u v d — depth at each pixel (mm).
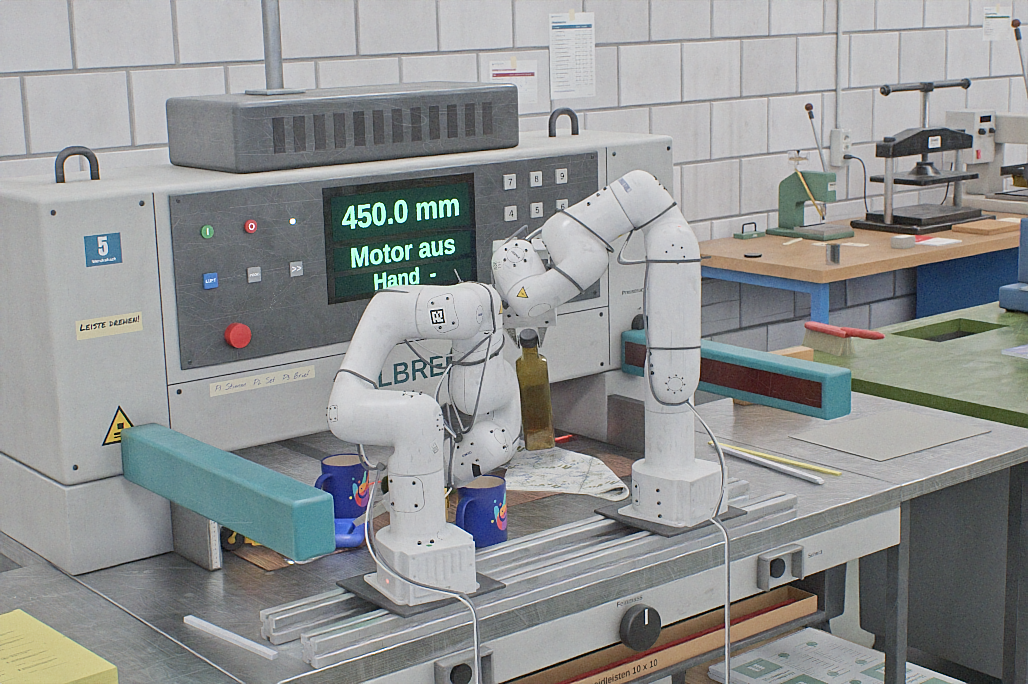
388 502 2559
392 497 2292
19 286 2537
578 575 2439
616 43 5864
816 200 6205
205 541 2545
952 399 3507
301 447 3258
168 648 2246
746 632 2741
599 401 3221
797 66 6474
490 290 2455
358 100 2791
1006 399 3484
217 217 2603
